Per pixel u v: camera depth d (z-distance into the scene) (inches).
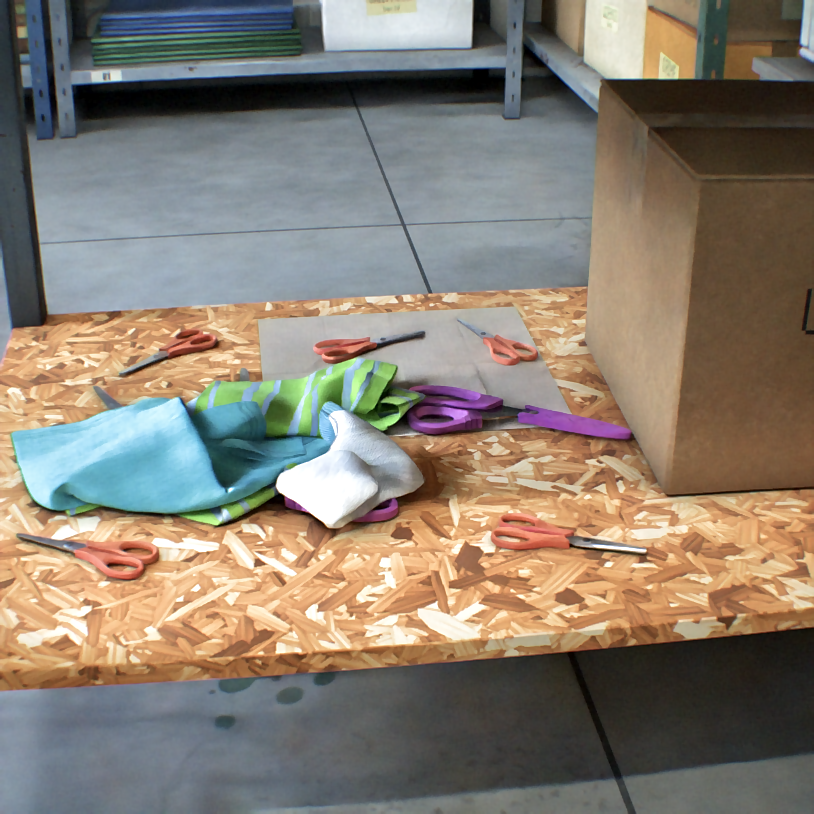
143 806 44.67
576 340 58.37
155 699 49.87
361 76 139.61
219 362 56.25
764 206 41.61
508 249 93.53
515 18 121.02
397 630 39.55
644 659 52.18
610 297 52.89
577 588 41.50
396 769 46.56
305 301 62.24
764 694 50.09
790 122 47.08
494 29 139.07
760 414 45.19
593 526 44.75
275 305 61.81
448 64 122.41
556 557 43.07
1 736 47.70
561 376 55.11
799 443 45.90
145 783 45.70
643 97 49.96
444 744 47.76
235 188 106.13
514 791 45.53
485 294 63.06
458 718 49.06
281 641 39.03
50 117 119.52
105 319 60.41
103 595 41.01
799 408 45.23
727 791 45.34
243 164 112.13
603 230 53.47
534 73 141.91
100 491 45.11
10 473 47.76
